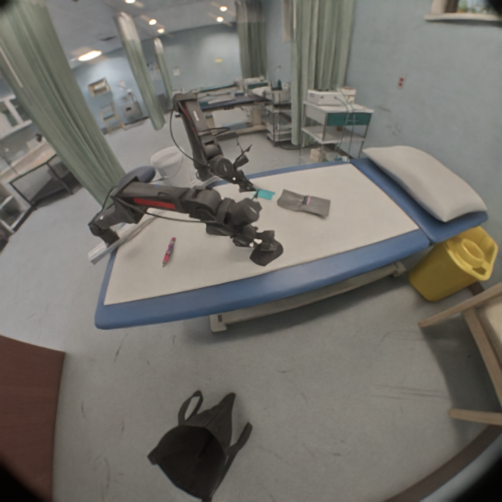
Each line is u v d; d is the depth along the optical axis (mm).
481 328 455
